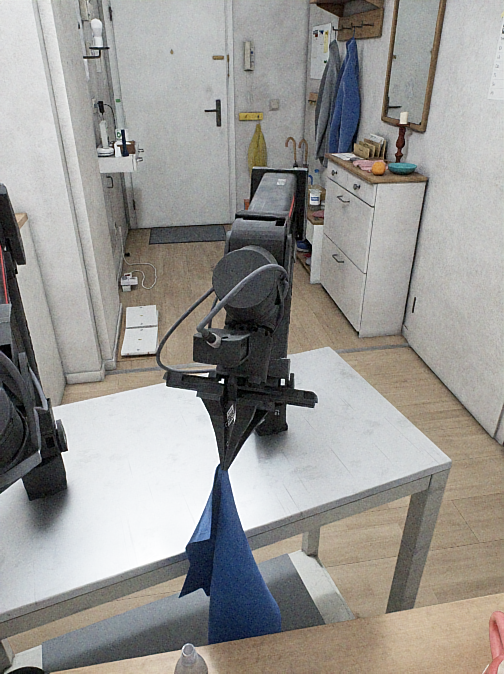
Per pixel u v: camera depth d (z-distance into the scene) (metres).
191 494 0.730
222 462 0.521
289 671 0.519
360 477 0.759
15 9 1.755
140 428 0.862
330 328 3.038
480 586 1.548
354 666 0.523
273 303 0.506
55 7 1.920
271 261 0.505
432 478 0.791
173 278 3.743
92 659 1.060
